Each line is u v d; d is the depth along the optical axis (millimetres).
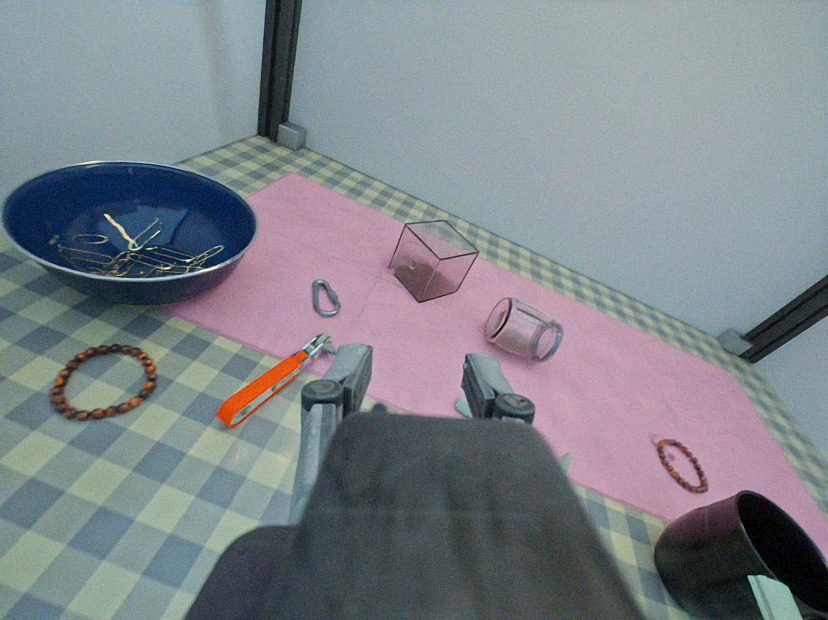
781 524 288
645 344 616
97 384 261
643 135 567
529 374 446
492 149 628
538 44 526
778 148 538
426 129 631
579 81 542
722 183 583
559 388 448
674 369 590
